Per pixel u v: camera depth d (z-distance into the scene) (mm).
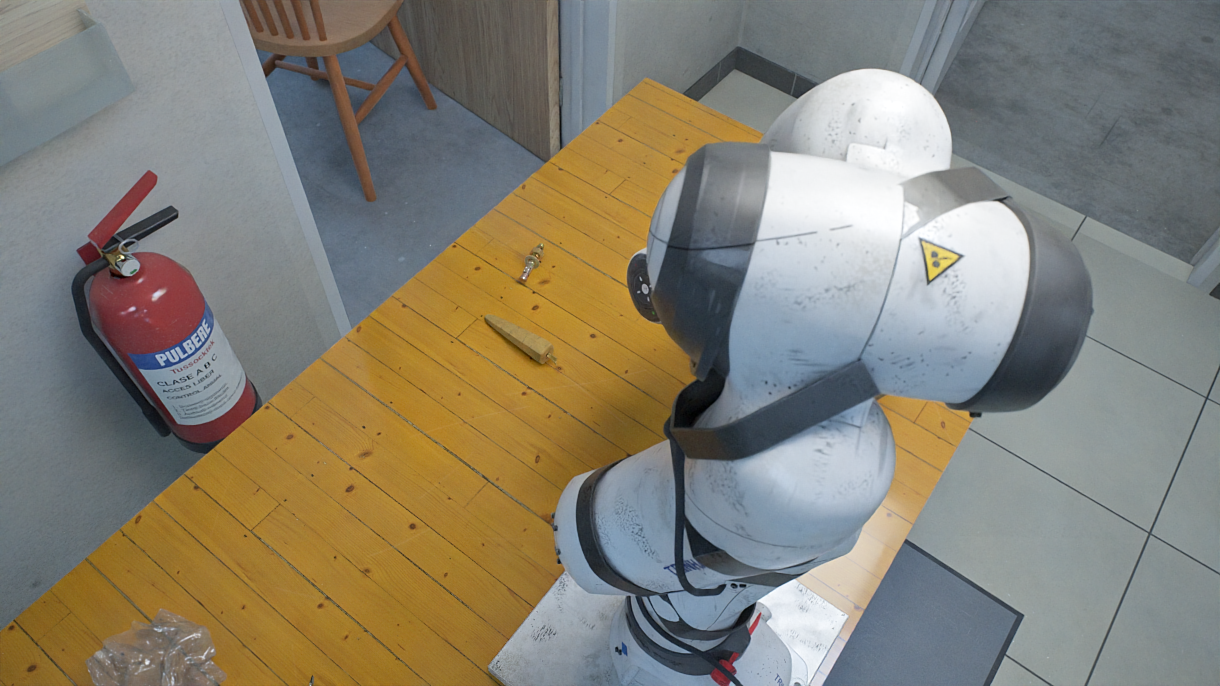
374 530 1074
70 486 1471
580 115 2363
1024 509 1936
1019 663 1736
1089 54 2945
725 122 1546
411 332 1254
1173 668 1739
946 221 403
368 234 2368
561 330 1264
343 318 1844
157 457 1605
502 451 1144
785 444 432
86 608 1007
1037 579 1841
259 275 1574
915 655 1735
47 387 1330
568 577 1027
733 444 438
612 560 652
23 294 1217
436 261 1335
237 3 1251
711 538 517
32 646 981
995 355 404
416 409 1178
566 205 1414
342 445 1142
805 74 2687
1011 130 2700
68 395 1369
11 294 1202
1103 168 2608
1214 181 2588
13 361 1259
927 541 1885
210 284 1490
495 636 1002
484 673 977
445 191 2474
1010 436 2047
